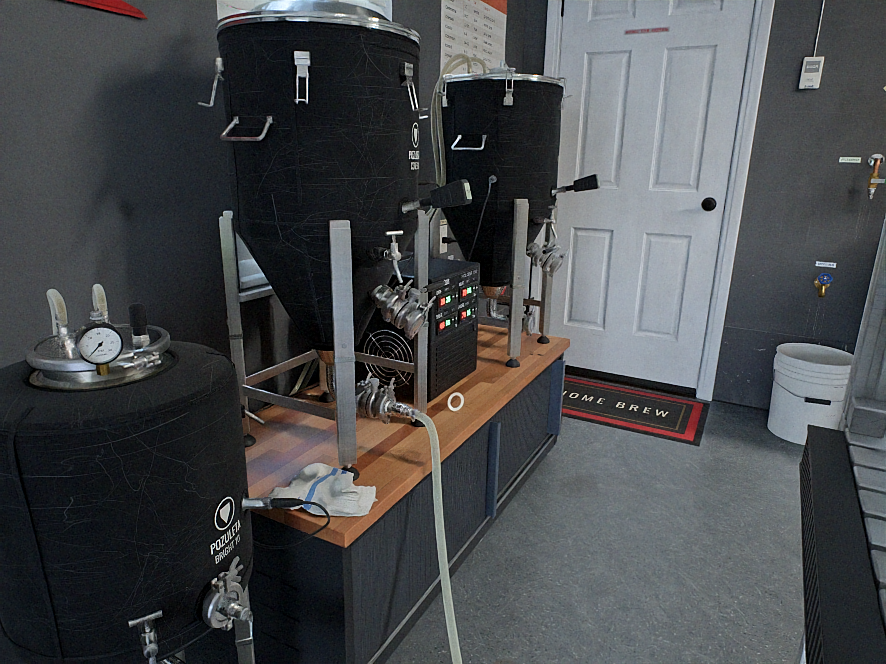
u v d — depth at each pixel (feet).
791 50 7.956
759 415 9.018
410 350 5.201
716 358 9.327
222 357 3.059
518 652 4.599
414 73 3.854
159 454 2.477
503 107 5.664
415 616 4.697
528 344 7.129
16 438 2.270
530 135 5.802
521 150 5.804
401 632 4.515
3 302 3.464
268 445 4.533
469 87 5.704
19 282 3.524
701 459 7.647
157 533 2.539
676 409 9.112
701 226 9.019
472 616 4.951
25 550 2.417
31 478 2.310
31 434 2.271
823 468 1.594
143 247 4.205
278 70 3.397
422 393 4.824
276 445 4.536
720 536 6.078
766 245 8.667
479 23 8.118
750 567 5.619
